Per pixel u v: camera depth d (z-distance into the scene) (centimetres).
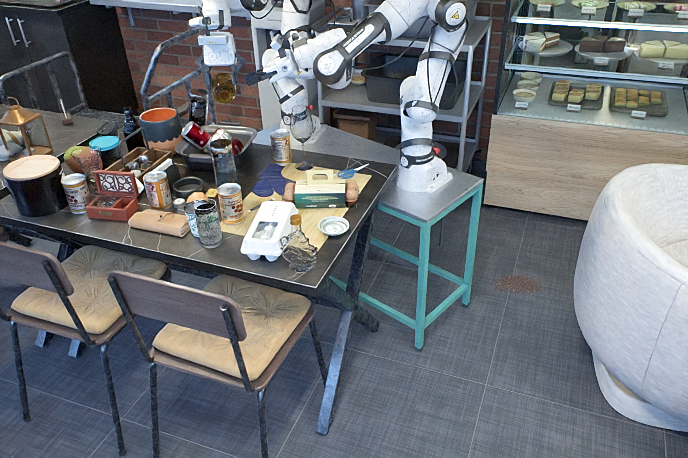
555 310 261.2
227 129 231.3
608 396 217.7
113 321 193.4
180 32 394.9
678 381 181.8
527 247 300.4
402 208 213.9
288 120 254.5
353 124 340.0
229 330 151.3
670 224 227.4
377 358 240.4
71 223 192.3
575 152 295.1
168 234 185.5
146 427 216.0
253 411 220.3
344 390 227.3
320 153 229.0
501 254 296.1
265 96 344.2
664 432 208.5
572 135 291.3
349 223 187.7
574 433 208.8
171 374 236.6
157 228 184.8
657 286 177.7
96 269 213.9
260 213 181.3
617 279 190.6
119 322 195.8
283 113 254.5
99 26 393.2
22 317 199.3
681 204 227.4
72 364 242.9
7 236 240.2
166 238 183.7
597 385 226.1
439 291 273.9
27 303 198.7
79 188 193.0
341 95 329.9
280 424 215.2
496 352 241.4
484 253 297.2
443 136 360.9
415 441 207.7
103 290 203.6
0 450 210.2
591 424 211.7
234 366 172.8
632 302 186.1
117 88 418.2
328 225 185.2
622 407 212.6
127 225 190.4
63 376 237.7
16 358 208.1
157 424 194.8
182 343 181.0
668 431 208.7
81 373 238.7
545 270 284.6
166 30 398.0
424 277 221.4
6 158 230.8
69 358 245.7
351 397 224.4
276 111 346.8
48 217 195.8
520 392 224.2
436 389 226.4
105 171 195.0
